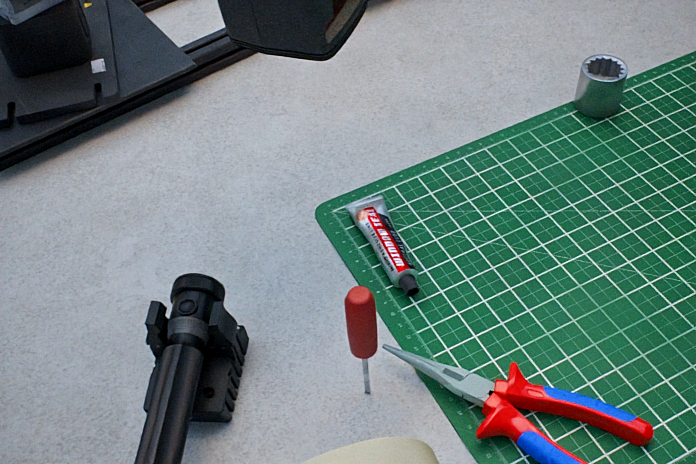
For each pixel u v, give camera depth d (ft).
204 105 2.692
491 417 1.747
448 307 2.052
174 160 2.515
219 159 2.505
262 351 2.010
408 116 2.585
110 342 2.059
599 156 2.389
